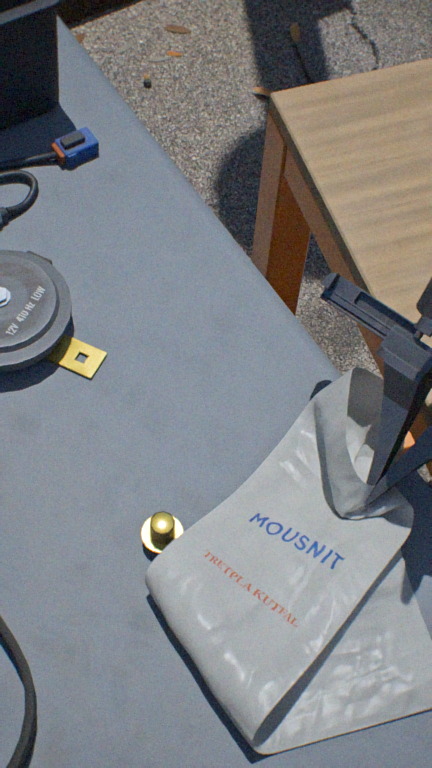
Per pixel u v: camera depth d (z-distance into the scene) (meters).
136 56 1.864
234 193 1.717
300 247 0.902
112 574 0.598
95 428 0.644
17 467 0.628
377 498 0.601
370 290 0.702
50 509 0.616
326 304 1.615
